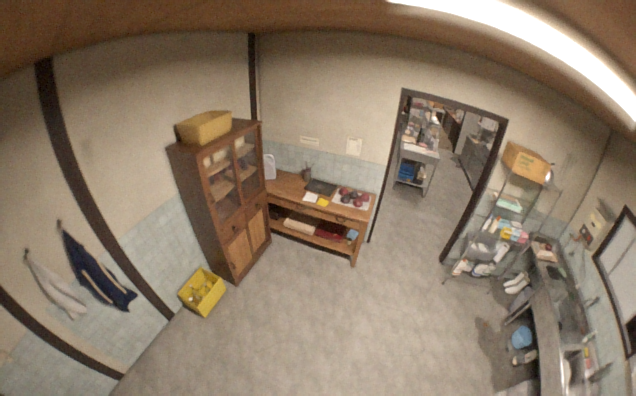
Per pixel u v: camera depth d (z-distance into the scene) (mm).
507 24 342
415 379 1362
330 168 2526
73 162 760
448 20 703
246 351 1625
